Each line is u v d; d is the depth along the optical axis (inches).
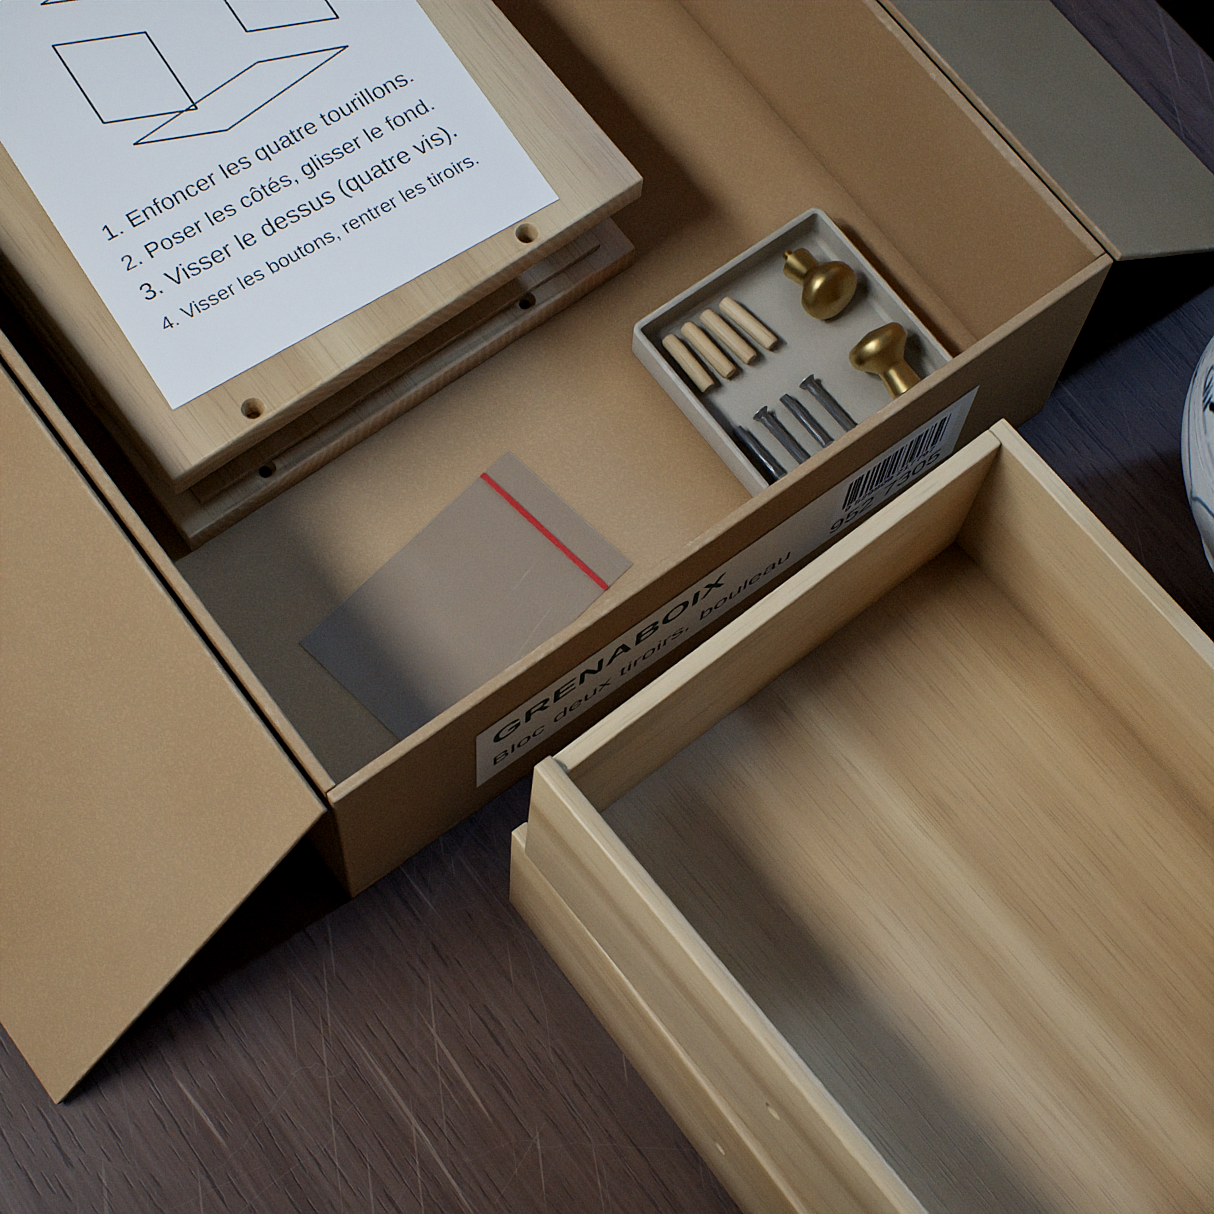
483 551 32.84
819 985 27.84
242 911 31.10
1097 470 33.85
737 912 28.10
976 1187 27.09
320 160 32.29
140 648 28.49
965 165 31.77
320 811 27.38
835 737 28.98
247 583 32.55
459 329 33.40
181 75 32.68
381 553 32.79
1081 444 33.99
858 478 30.66
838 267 33.56
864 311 34.32
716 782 28.68
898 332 33.27
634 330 33.49
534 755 31.31
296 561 32.70
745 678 28.04
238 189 32.08
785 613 26.84
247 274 31.63
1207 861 28.68
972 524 29.36
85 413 33.36
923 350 33.96
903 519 27.16
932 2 32.73
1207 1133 27.47
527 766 31.53
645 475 33.37
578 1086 30.47
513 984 30.90
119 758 28.83
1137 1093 27.59
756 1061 25.20
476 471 33.29
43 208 31.89
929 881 28.38
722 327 33.82
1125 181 32.58
